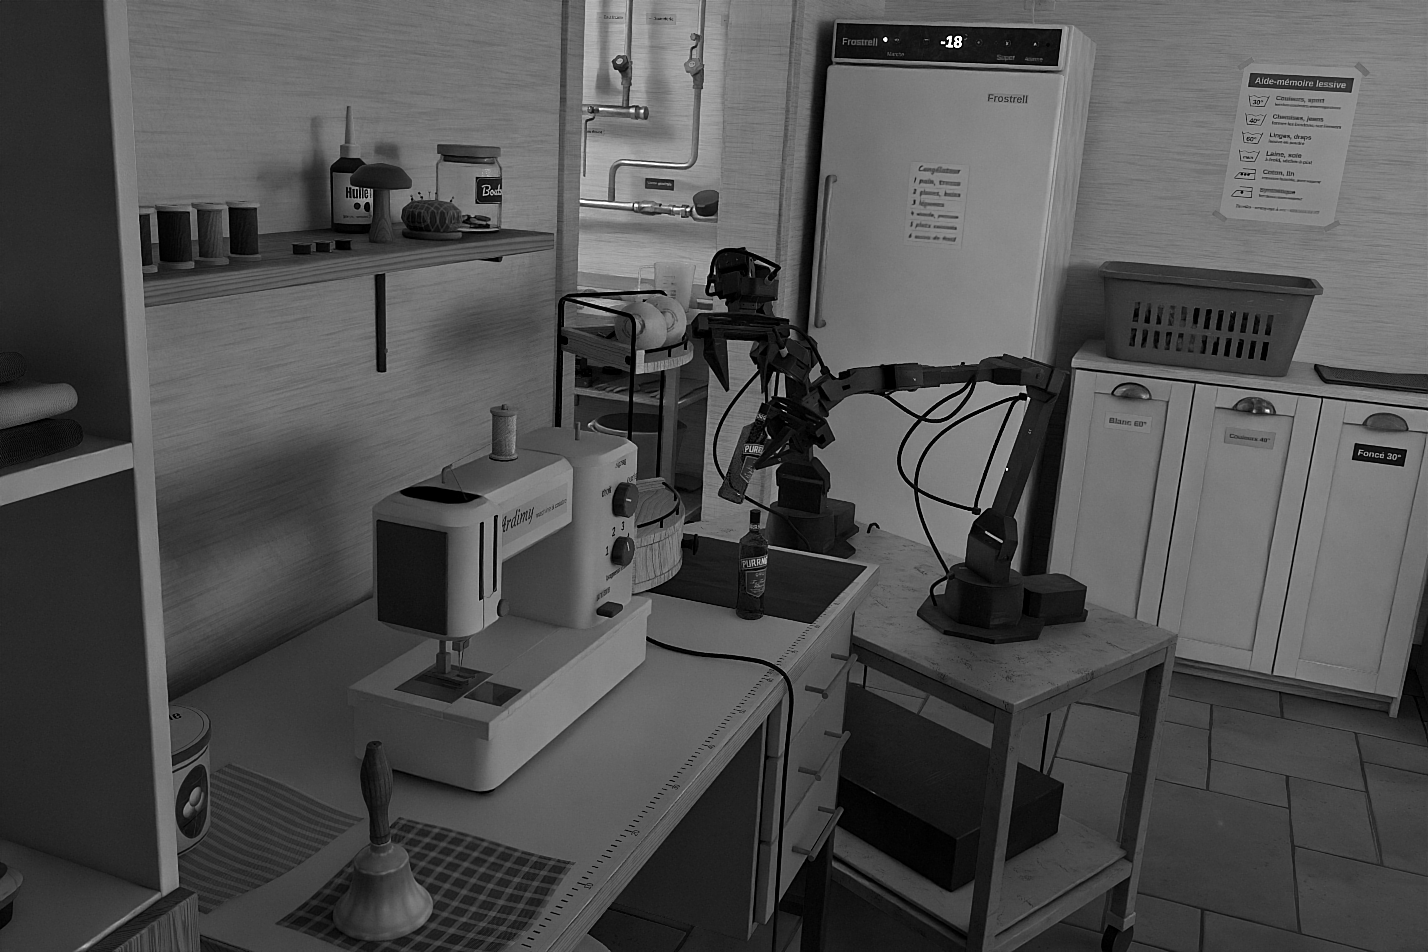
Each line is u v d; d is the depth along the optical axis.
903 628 2.125
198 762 1.147
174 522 1.444
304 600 1.682
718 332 1.939
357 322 1.701
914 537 3.475
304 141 1.552
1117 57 3.656
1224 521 3.431
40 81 0.812
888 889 2.140
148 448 0.864
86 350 0.848
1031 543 3.934
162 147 1.349
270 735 1.384
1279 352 3.333
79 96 0.803
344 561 1.751
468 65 1.854
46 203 0.832
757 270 2.057
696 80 4.026
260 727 1.401
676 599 1.843
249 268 1.197
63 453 0.815
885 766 2.311
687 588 1.886
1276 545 3.388
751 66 3.166
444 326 1.895
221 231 1.211
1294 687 3.498
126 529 0.871
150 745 0.909
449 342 1.914
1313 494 3.326
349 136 1.547
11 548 0.917
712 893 1.782
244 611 1.576
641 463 3.989
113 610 0.893
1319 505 3.326
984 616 2.115
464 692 1.312
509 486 1.330
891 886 2.123
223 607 1.540
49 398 0.800
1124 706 3.373
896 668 2.030
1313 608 3.396
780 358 1.906
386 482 1.816
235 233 1.241
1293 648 3.430
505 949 1.049
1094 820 2.797
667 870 1.802
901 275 3.329
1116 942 2.299
